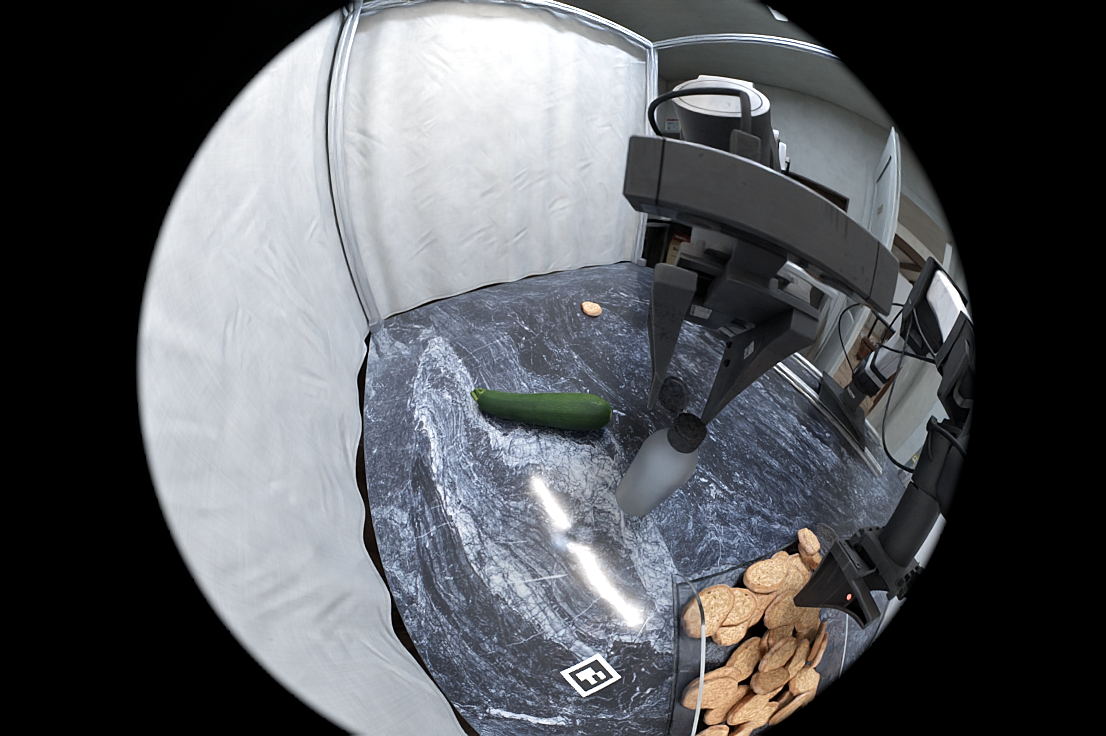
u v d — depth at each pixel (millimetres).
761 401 368
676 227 2167
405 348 469
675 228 2183
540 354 458
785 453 278
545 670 106
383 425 321
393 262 501
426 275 587
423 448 300
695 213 60
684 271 97
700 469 281
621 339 500
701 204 56
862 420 252
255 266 98
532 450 310
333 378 265
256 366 107
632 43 266
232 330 73
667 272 100
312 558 84
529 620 153
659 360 152
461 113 342
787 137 681
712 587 144
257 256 97
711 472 275
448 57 196
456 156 420
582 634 141
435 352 459
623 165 632
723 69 542
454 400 369
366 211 387
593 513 247
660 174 57
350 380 345
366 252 444
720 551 192
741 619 98
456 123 356
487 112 370
